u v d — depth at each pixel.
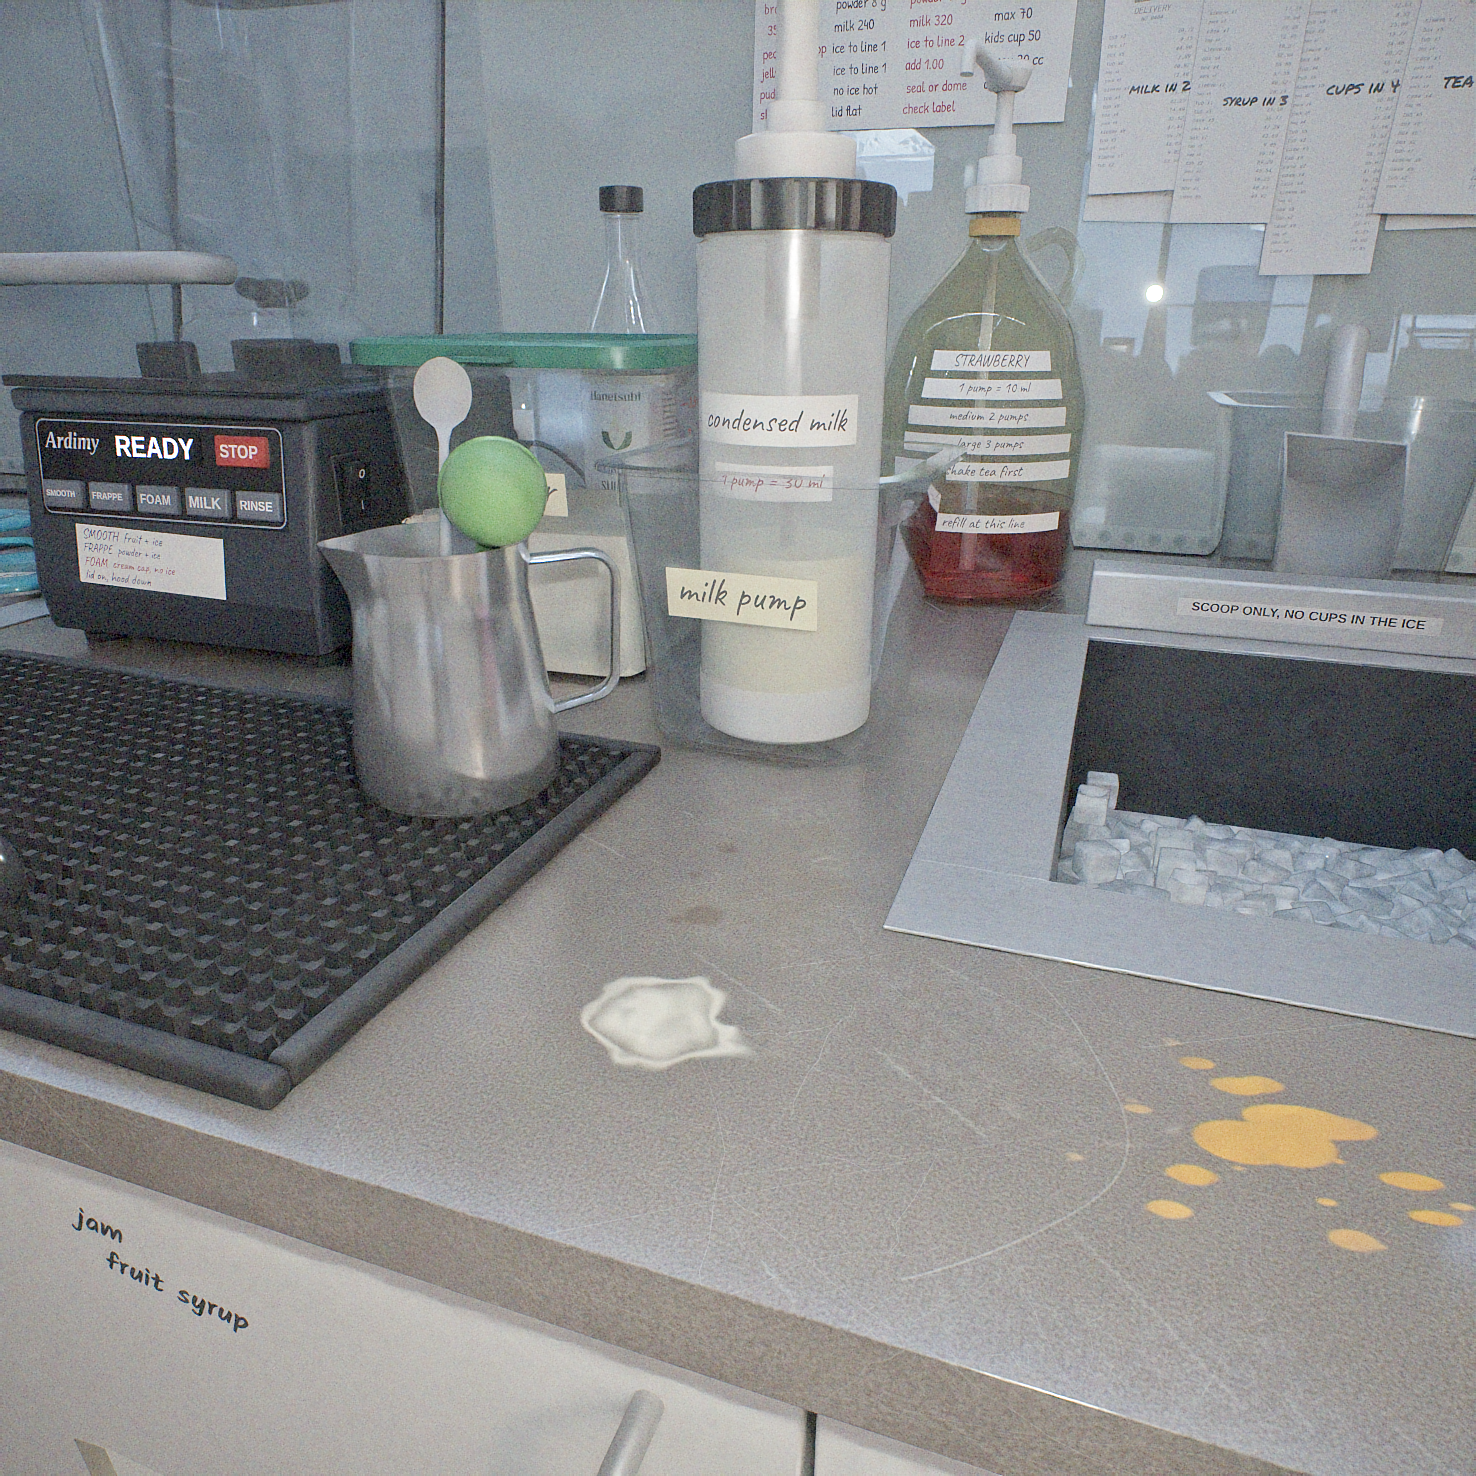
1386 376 0.886
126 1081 0.312
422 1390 0.337
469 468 0.409
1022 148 0.915
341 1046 0.326
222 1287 0.356
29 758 0.511
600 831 0.462
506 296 1.120
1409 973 0.361
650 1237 0.260
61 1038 0.322
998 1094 0.308
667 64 0.987
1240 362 0.917
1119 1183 0.276
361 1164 0.282
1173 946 0.376
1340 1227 0.263
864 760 0.536
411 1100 0.305
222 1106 0.302
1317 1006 0.345
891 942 0.382
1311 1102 0.305
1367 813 0.715
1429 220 0.838
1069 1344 0.233
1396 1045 0.329
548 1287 0.266
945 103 0.920
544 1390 0.316
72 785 0.487
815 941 0.382
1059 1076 0.315
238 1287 0.353
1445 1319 0.239
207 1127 0.295
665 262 1.052
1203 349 0.923
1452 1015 0.340
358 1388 0.350
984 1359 0.230
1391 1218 0.266
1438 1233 0.262
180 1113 0.300
